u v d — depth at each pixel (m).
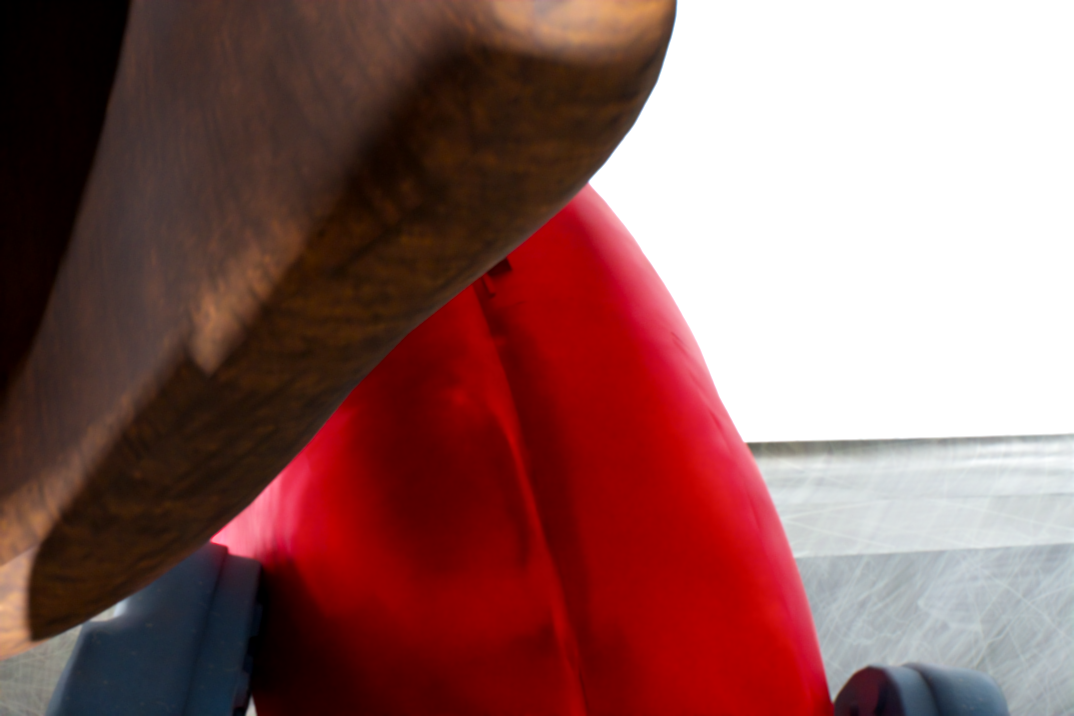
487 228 0.099
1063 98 0.337
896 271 0.362
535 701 0.136
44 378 0.123
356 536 0.143
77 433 0.116
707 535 0.137
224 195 0.110
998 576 0.563
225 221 0.109
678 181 0.339
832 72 0.326
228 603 0.148
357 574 0.142
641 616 0.134
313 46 0.110
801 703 0.139
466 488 0.138
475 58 0.096
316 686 0.148
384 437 0.144
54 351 0.124
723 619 0.136
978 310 0.373
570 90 0.094
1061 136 0.343
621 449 0.139
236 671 0.142
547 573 0.134
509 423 0.141
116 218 0.125
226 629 0.145
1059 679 0.532
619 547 0.135
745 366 0.375
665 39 0.093
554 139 0.096
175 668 0.140
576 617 0.135
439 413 0.142
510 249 0.101
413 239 0.100
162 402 0.110
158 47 0.130
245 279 0.105
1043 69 0.331
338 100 0.106
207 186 0.113
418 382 0.145
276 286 0.104
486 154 0.097
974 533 0.421
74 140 0.138
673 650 0.135
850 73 0.327
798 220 0.350
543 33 0.092
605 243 0.158
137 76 0.132
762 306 0.364
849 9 0.317
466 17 0.096
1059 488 0.414
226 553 0.157
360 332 0.103
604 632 0.134
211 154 0.114
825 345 0.374
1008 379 0.389
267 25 0.116
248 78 0.115
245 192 0.109
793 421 0.389
